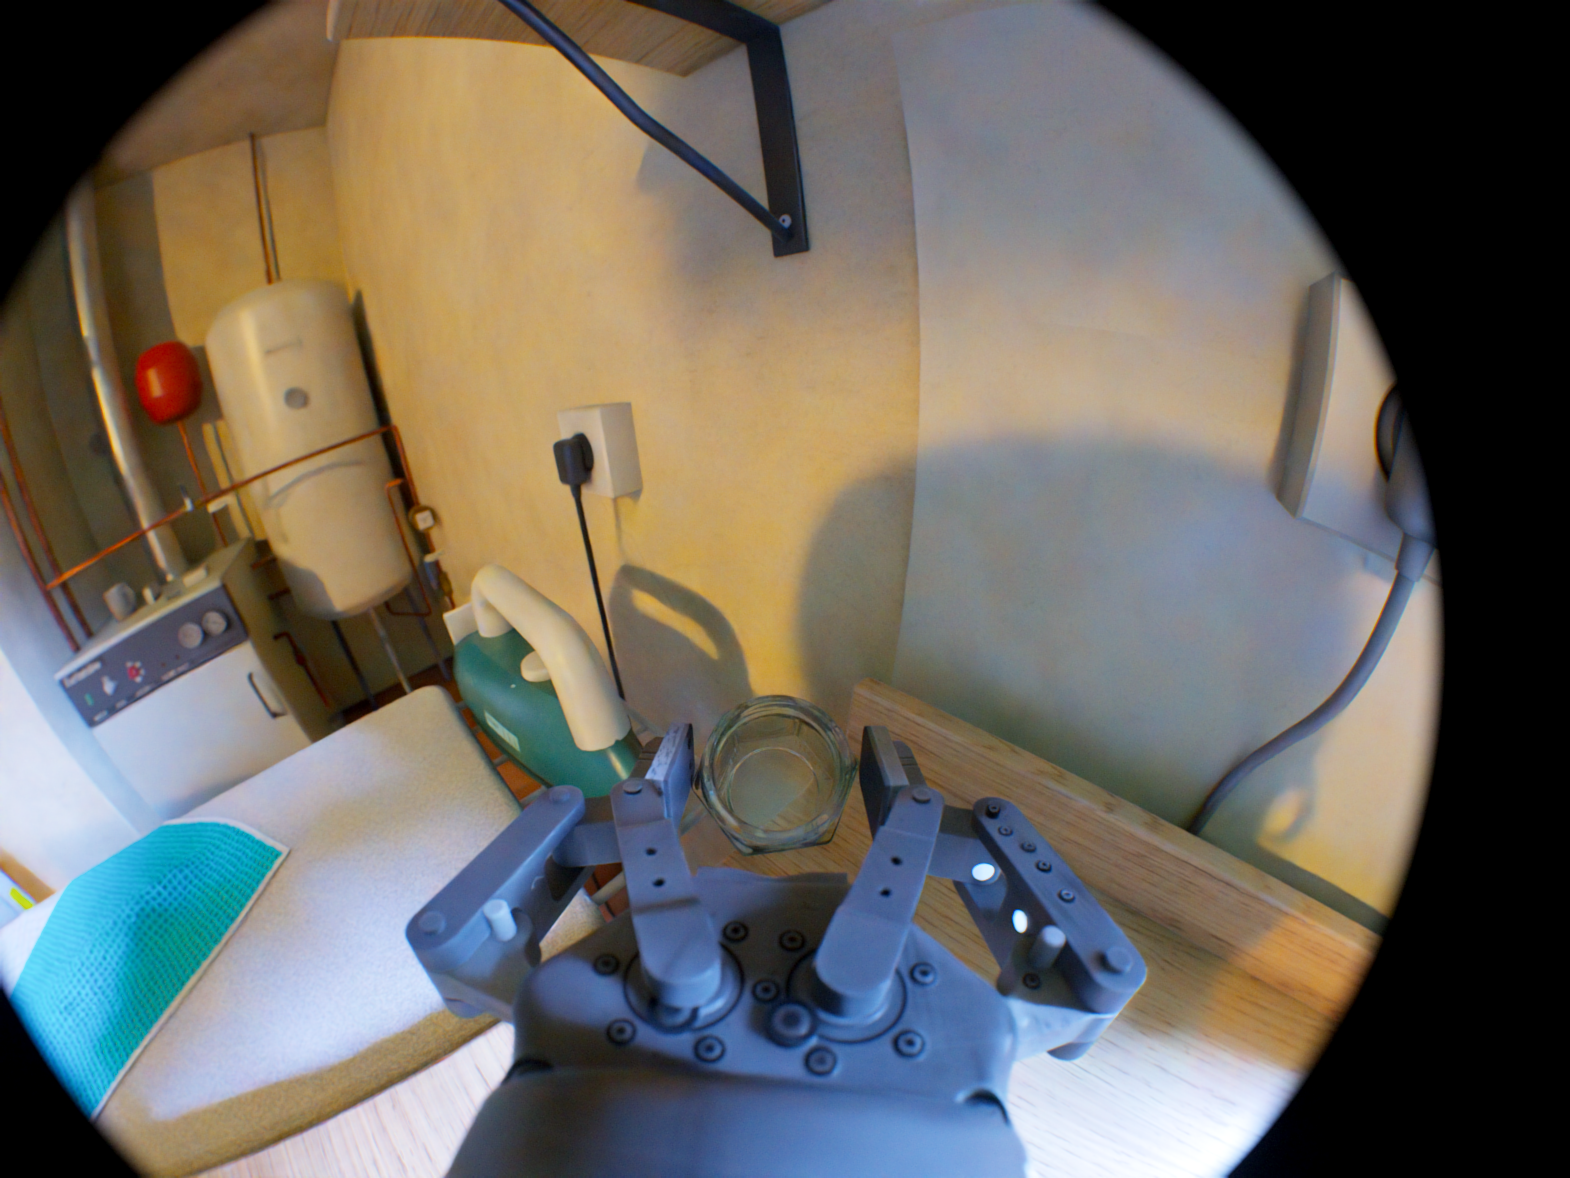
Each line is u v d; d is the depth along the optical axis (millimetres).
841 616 325
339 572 1317
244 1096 128
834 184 180
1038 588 199
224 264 975
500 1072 146
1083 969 53
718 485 363
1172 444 124
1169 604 148
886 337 210
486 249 466
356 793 331
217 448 1247
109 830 732
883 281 194
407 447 1335
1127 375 127
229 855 270
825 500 293
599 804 123
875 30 109
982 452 194
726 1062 53
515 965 76
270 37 384
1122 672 176
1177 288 94
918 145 134
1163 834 139
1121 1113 85
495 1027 164
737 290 262
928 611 258
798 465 296
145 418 1004
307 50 511
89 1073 90
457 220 489
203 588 883
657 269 300
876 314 207
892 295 195
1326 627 88
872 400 235
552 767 325
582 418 404
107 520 1010
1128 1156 70
